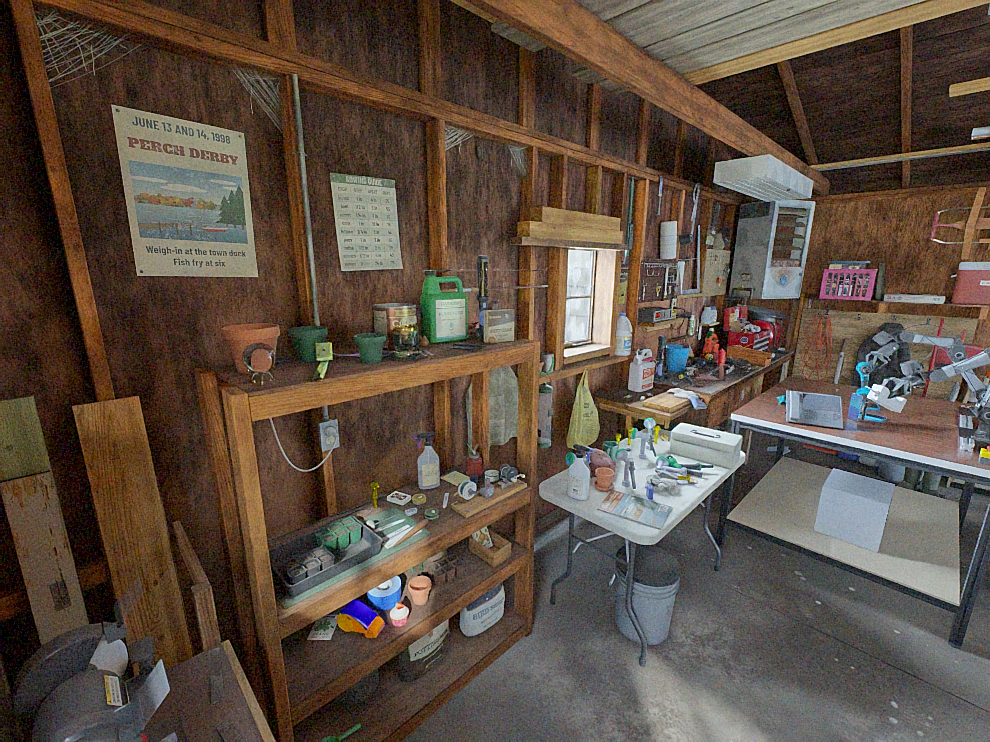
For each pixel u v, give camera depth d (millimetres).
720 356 3673
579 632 2194
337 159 1651
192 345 1430
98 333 1199
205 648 1112
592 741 1690
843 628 2224
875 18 1472
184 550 1243
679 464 2295
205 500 1536
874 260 4035
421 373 1434
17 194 1112
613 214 2959
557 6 1329
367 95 1600
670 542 2913
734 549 2843
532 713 1795
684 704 1834
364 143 1712
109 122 1206
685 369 3538
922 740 1698
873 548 2456
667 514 1886
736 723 1759
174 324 1387
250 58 1332
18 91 1085
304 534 1606
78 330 1235
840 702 1845
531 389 1867
